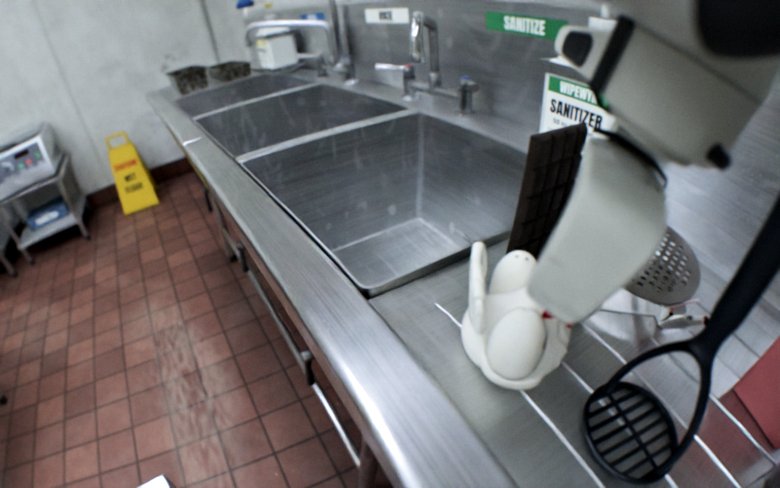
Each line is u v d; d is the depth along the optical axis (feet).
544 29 1.498
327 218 2.895
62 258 8.587
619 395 0.773
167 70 8.642
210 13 7.689
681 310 0.718
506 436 0.828
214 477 3.891
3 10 6.427
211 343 5.395
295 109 3.872
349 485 3.479
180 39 8.229
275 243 1.621
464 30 2.082
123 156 8.725
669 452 0.598
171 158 10.173
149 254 7.634
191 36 8.253
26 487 4.211
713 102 0.253
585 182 0.437
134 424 4.646
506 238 1.369
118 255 7.942
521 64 1.801
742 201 0.803
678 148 0.337
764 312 0.664
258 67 5.580
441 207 2.796
